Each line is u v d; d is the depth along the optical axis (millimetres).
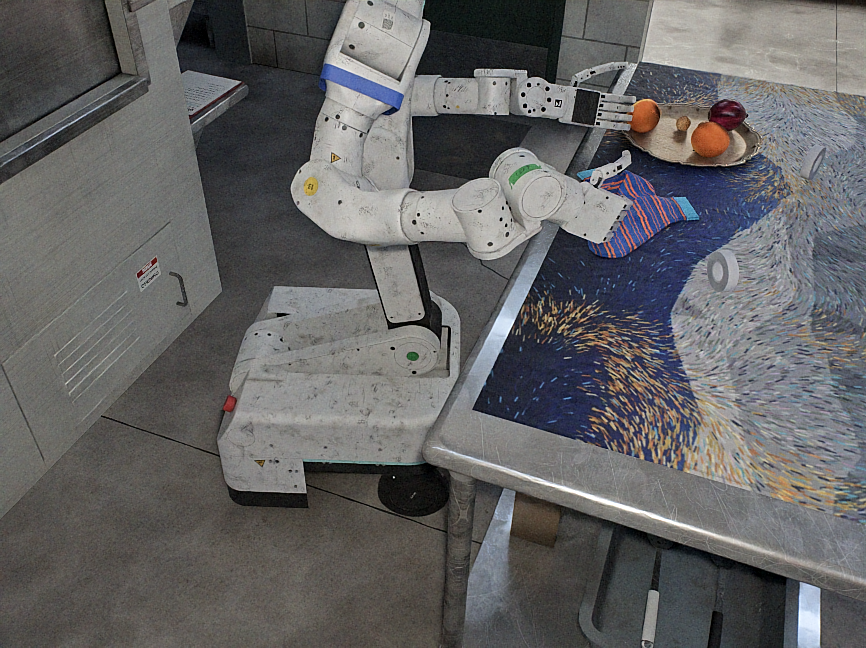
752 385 1231
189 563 1985
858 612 1920
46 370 2092
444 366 2217
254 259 2974
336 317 2059
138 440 2288
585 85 3761
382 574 1971
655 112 1819
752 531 1026
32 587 1928
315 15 4056
